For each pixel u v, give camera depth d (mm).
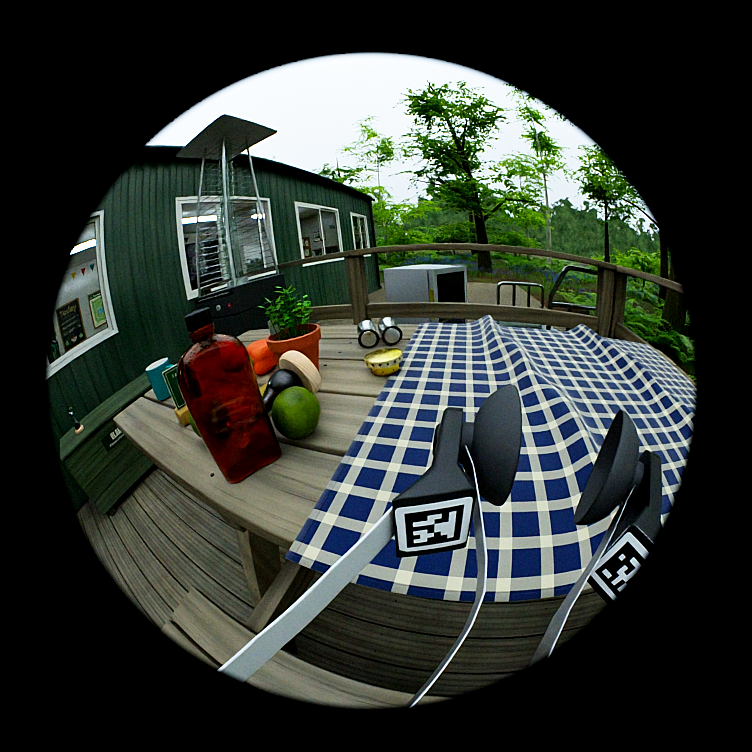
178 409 414
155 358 1666
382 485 273
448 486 53
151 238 1367
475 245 1166
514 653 355
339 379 525
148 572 608
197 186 1608
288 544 225
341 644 507
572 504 187
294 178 3003
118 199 861
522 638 398
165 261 1582
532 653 324
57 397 720
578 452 228
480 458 67
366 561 53
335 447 346
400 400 424
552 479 228
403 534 56
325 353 667
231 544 874
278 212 2898
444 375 483
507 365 468
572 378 409
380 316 1593
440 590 156
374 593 695
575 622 350
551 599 490
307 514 248
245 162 2054
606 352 450
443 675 356
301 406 329
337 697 163
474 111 4655
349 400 450
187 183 1480
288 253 3283
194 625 248
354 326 864
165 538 824
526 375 399
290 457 333
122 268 1172
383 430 360
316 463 320
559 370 444
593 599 391
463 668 364
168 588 576
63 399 778
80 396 944
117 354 1287
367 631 554
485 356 530
